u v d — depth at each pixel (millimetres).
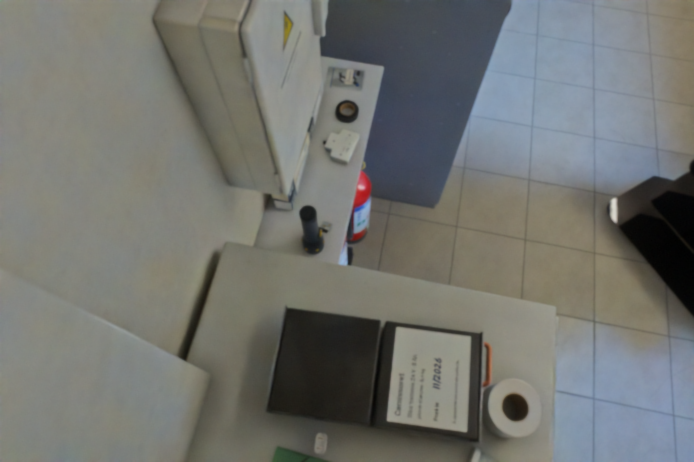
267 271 821
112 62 476
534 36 2577
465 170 2233
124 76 500
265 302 800
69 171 444
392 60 1387
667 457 1747
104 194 505
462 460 705
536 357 766
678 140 2313
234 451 708
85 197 475
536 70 2481
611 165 2252
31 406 346
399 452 709
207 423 723
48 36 388
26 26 365
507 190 2193
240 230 995
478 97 2406
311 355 702
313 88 902
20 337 322
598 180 2219
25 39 366
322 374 691
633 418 1801
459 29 1238
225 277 816
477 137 2308
